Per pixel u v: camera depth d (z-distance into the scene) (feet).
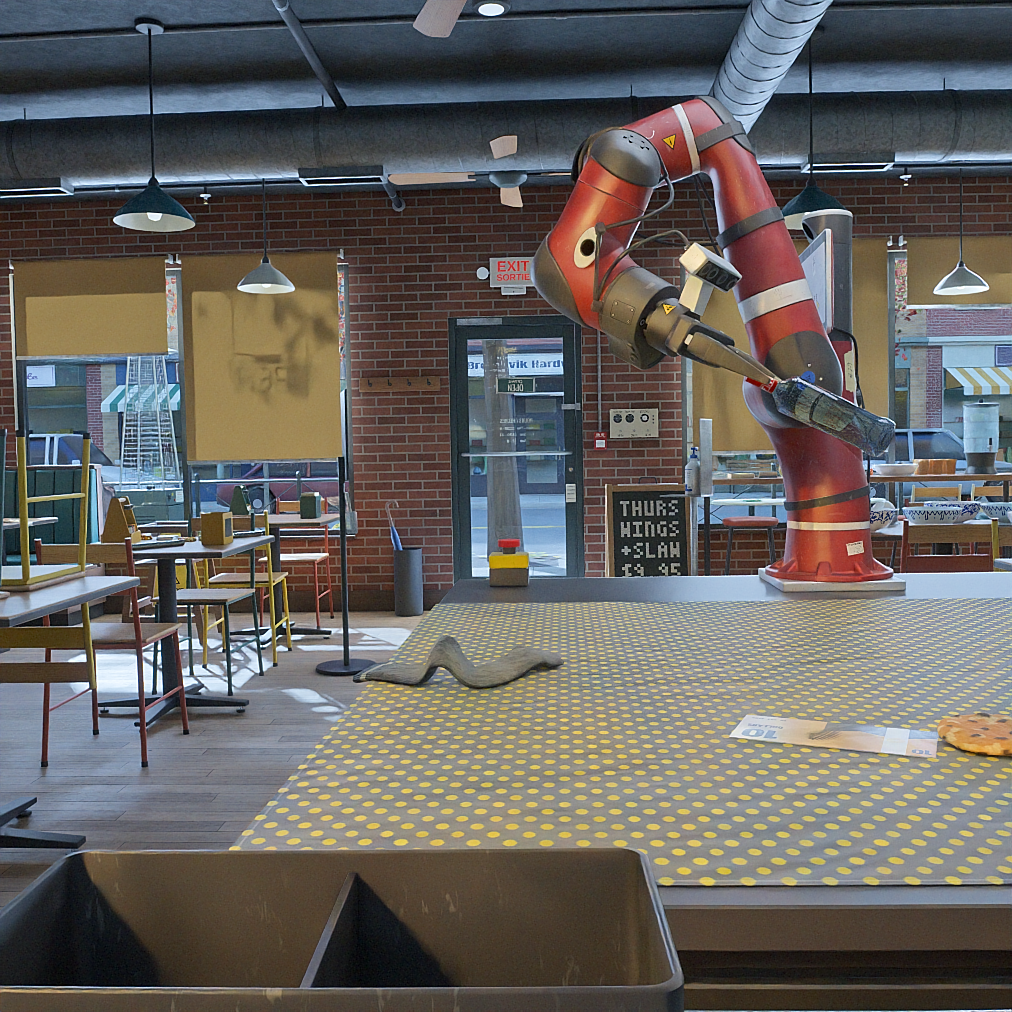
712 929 1.594
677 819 1.966
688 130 4.582
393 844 1.865
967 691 2.939
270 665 17.102
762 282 4.588
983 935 1.570
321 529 23.082
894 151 15.843
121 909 1.083
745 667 3.337
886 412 22.088
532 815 2.004
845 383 5.225
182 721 12.845
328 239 22.531
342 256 22.403
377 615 22.326
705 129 4.571
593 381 22.493
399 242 22.476
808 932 1.586
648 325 3.409
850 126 15.569
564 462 22.882
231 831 9.462
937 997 1.613
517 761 2.362
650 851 1.810
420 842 1.873
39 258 22.799
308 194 22.490
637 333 3.436
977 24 13.919
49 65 14.792
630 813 2.005
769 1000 1.629
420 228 22.441
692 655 3.552
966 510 14.684
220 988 0.796
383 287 22.547
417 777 2.256
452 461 22.844
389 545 22.875
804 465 5.268
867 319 21.989
